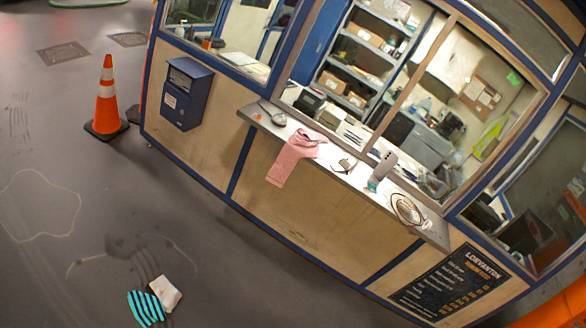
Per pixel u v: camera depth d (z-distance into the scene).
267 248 1.813
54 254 1.030
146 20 4.366
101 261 1.184
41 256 0.967
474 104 2.958
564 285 1.618
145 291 1.203
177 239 1.551
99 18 3.652
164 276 1.326
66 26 2.950
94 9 3.940
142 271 1.281
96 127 1.802
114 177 1.640
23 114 1.497
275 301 1.520
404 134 3.066
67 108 1.840
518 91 2.583
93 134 1.788
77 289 0.987
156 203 1.670
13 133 1.324
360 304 1.739
